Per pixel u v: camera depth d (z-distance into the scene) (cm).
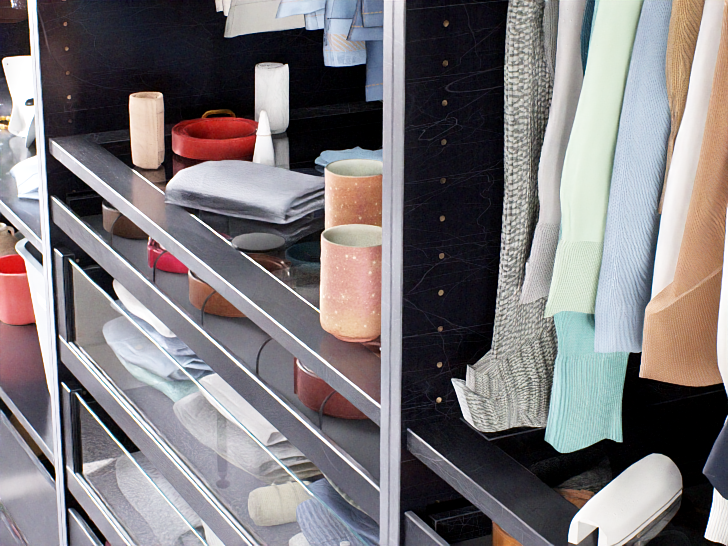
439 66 143.5
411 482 154.7
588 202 127.0
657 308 118.6
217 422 213.7
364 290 167.6
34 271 267.9
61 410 249.8
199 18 241.4
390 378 152.8
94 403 248.9
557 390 135.6
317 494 186.9
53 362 248.6
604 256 126.3
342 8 201.6
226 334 200.5
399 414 152.1
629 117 123.4
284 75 237.0
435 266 149.1
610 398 136.9
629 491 135.5
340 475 166.1
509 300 143.1
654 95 123.4
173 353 225.7
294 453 204.6
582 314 133.8
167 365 226.2
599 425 137.5
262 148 222.0
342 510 184.1
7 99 320.3
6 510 304.2
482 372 144.4
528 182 140.3
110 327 238.9
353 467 163.3
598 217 127.6
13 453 279.0
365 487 161.5
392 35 143.0
